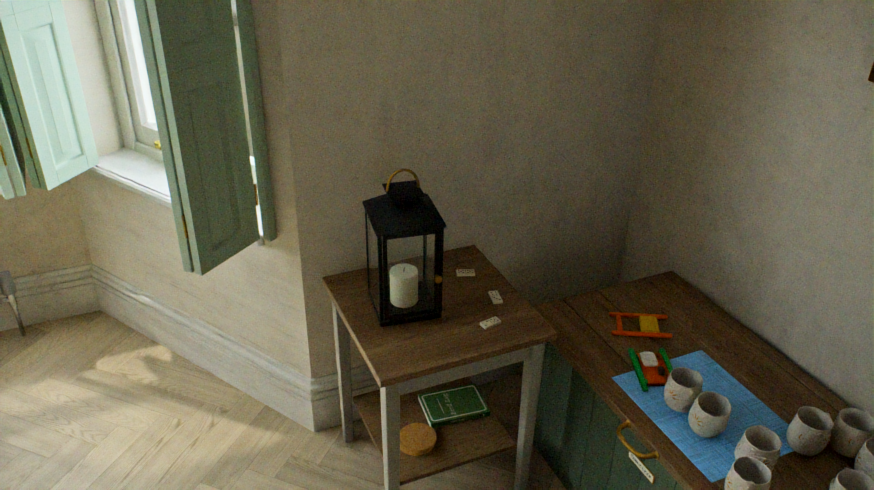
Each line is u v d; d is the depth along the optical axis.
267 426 2.257
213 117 1.700
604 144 2.179
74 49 2.242
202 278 2.276
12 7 1.956
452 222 2.093
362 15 1.707
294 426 2.258
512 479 2.094
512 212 2.163
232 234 1.873
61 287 2.651
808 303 1.778
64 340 2.597
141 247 2.415
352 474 2.101
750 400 1.708
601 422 1.791
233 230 1.871
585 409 1.850
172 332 2.497
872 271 1.603
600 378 1.767
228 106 1.732
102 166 2.357
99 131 2.393
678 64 2.026
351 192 1.917
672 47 2.035
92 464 2.120
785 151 1.753
